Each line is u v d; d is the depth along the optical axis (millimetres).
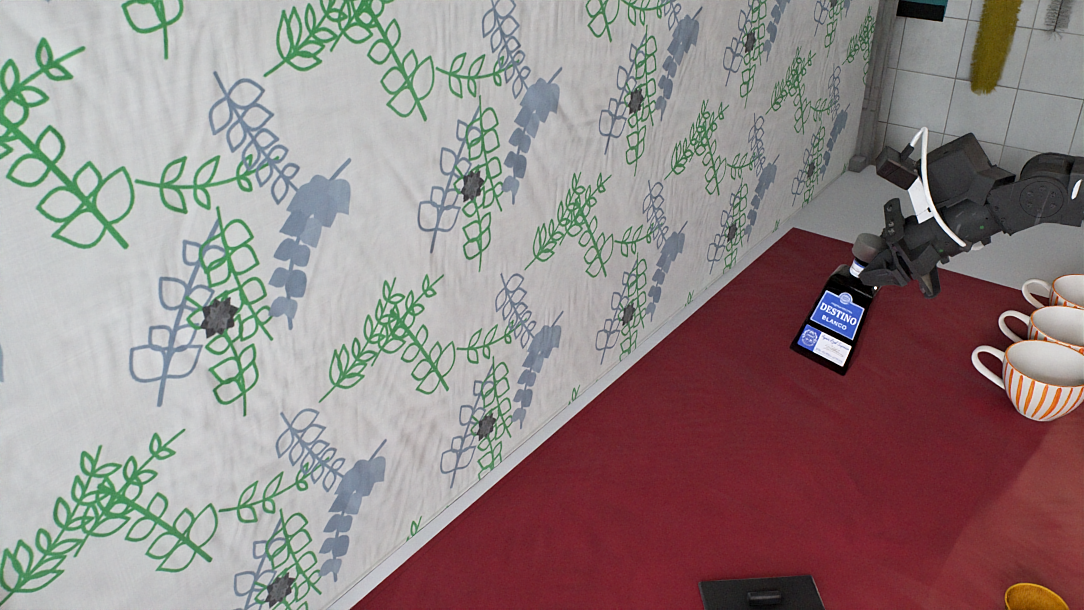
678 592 1078
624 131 1275
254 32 766
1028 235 1804
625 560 1120
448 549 1140
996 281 1660
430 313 1058
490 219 1094
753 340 1514
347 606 1070
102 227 711
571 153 1188
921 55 2490
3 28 614
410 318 1032
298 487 970
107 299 732
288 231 857
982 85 2351
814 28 1693
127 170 713
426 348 1071
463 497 1218
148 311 765
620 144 1276
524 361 1247
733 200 1635
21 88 634
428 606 1067
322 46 825
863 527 1159
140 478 808
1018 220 1065
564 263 1253
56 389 720
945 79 2481
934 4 2364
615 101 1234
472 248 1083
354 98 872
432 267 1036
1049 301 1494
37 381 706
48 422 723
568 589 1084
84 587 796
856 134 2058
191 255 782
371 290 969
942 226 1082
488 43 999
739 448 1289
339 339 953
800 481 1231
